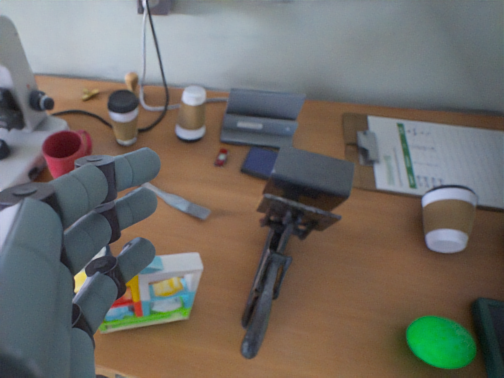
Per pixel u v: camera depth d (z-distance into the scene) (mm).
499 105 674
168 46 754
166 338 466
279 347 447
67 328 72
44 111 680
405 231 528
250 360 441
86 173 93
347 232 536
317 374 425
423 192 562
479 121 648
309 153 460
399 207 554
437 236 479
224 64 755
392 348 435
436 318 407
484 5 548
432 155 605
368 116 676
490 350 411
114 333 476
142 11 668
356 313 463
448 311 454
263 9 639
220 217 573
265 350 446
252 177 617
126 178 107
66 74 897
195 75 798
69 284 86
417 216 541
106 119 747
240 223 563
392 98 720
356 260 507
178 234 561
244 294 492
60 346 63
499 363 401
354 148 636
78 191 87
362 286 484
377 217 547
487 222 525
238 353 447
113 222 119
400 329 447
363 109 695
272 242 507
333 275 497
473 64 624
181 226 569
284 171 444
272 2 625
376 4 586
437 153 607
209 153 661
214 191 606
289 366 433
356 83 713
